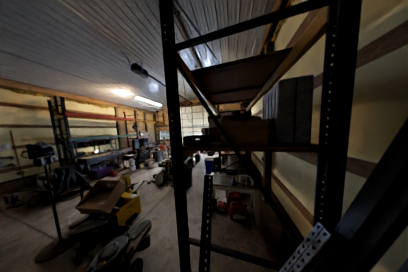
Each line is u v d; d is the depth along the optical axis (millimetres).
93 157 4385
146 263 1442
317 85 1070
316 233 526
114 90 5471
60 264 1475
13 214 2491
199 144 854
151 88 6060
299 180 1393
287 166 1685
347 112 498
